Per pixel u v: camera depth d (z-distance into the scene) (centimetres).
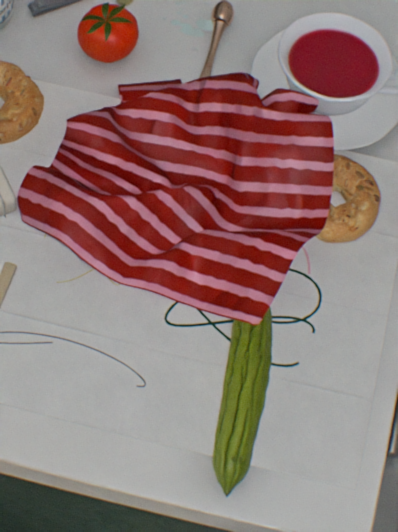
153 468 110.0
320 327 117.3
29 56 132.8
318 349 116.2
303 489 109.1
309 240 122.1
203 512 108.1
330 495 108.9
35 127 128.2
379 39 127.3
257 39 134.6
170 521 115.5
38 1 134.9
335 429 112.1
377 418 112.7
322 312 118.1
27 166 125.8
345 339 116.7
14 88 127.2
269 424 112.3
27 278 119.4
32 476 111.2
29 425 111.8
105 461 110.2
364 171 123.3
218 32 133.4
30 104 126.2
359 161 126.9
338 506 108.3
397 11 137.2
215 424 112.2
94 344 116.0
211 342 116.3
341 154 127.3
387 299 119.0
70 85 131.0
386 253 121.5
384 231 122.8
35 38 134.0
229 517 107.8
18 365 114.7
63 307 117.9
